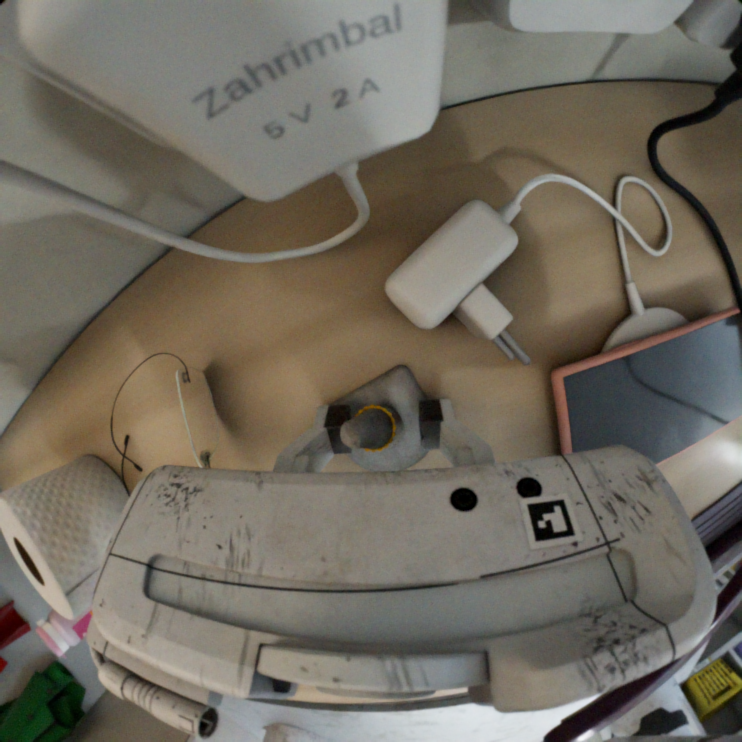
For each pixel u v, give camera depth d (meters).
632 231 0.117
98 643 0.051
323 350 0.156
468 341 0.146
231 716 0.408
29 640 0.325
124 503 0.185
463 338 0.146
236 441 0.171
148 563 0.069
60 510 0.132
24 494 0.118
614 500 0.070
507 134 0.125
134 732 0.304
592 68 0.099
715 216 0.107
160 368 0.172
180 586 0.066
